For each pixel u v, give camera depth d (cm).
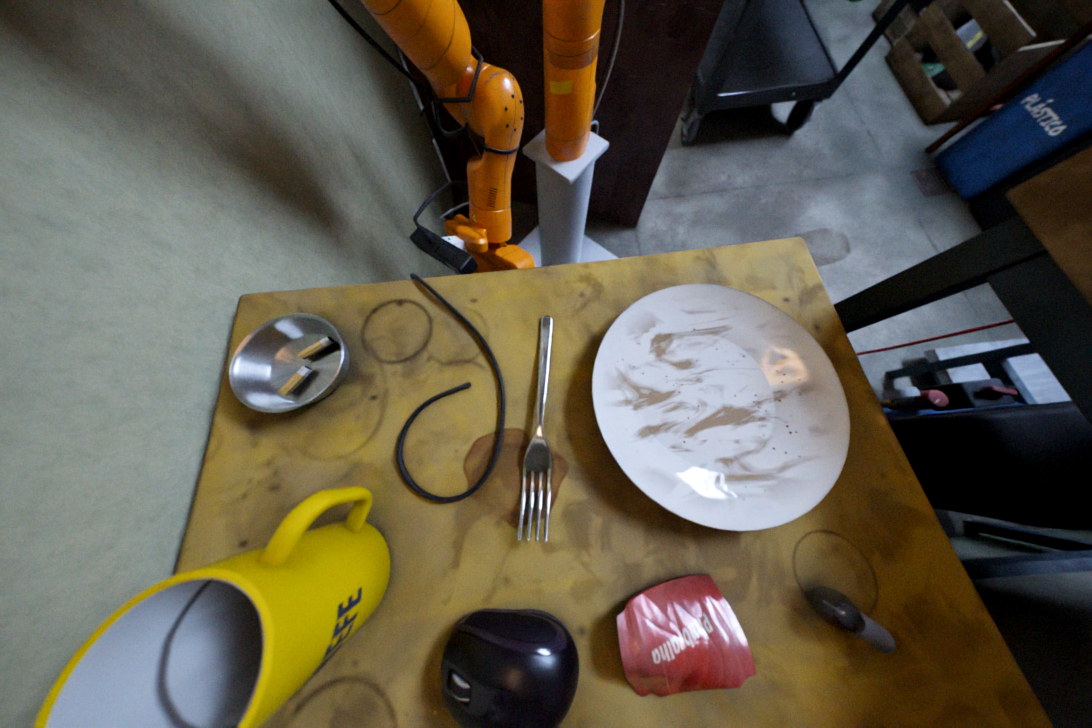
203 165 28.1
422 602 20.5
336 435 23.7
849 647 20.0
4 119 18.6
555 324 26.7
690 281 28.1
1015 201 19.0
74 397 19.2
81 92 21.7
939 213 120.9
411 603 20.4
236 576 13.0
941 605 20.8
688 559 21.3
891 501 22.6
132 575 20.7
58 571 18.1
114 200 22.1
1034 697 19.7
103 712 12.9
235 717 14.5
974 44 132.4
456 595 20.6
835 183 125.5
